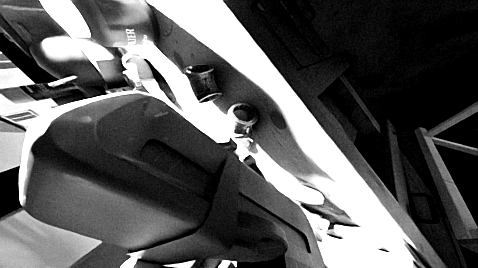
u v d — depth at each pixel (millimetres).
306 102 197
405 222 241
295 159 267
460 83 547
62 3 328
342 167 217
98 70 447
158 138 62
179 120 83
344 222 297
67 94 569
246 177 99
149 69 362
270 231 57
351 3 582
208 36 213
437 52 535
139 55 346
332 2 611
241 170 100
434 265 243
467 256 699
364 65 673
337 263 277
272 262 80
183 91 351
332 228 314
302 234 110
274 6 390
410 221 256
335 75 468
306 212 335
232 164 89
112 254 865
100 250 845
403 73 617
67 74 424
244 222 56
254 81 214
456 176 726
